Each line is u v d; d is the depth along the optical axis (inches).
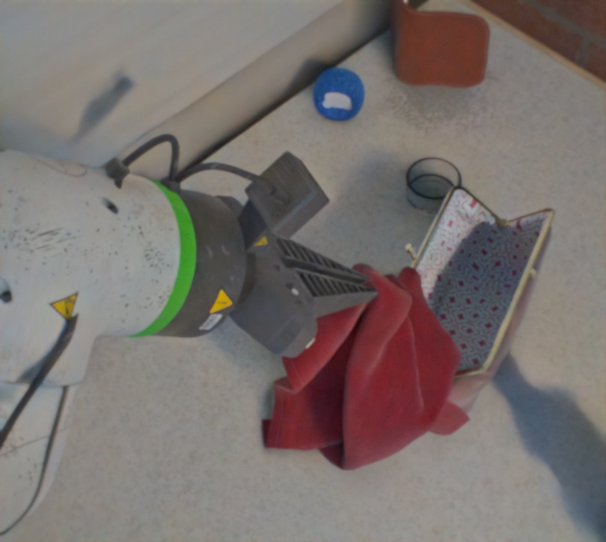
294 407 41.49
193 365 43.69
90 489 40.60
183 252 27.74
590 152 50.16
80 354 26.29
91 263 25.51
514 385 43.06
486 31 49.56
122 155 46.74
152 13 35.34
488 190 48.88
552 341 44.24
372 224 47.80
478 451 41.41
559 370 43.45
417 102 52.04
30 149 38.01
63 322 25.42
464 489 40.51
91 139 42.09
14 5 27.82
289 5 46.14
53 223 24.80
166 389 43.05
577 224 47.72
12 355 25.00
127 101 41.30
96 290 25.88
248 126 52.36
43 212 24.71
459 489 40.51
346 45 54.51
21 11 28.40
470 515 39.91
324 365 40.66
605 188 48.90
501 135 50.81
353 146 50.46
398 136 50.81
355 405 38.54
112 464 41.19
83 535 39.56
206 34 41.31
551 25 54.22
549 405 42.53
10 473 24.82
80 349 26.21
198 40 41.22
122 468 41.09
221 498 40.36
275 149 50.39
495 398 42.73
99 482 40.76
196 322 29.31
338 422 40.66
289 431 41.24
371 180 49.26
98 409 42.55
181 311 28.52
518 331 44.53
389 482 40.69
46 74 33.26
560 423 42.07
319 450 41.38
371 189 48.95
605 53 52.66
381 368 38.76
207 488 40.59
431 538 39.41
